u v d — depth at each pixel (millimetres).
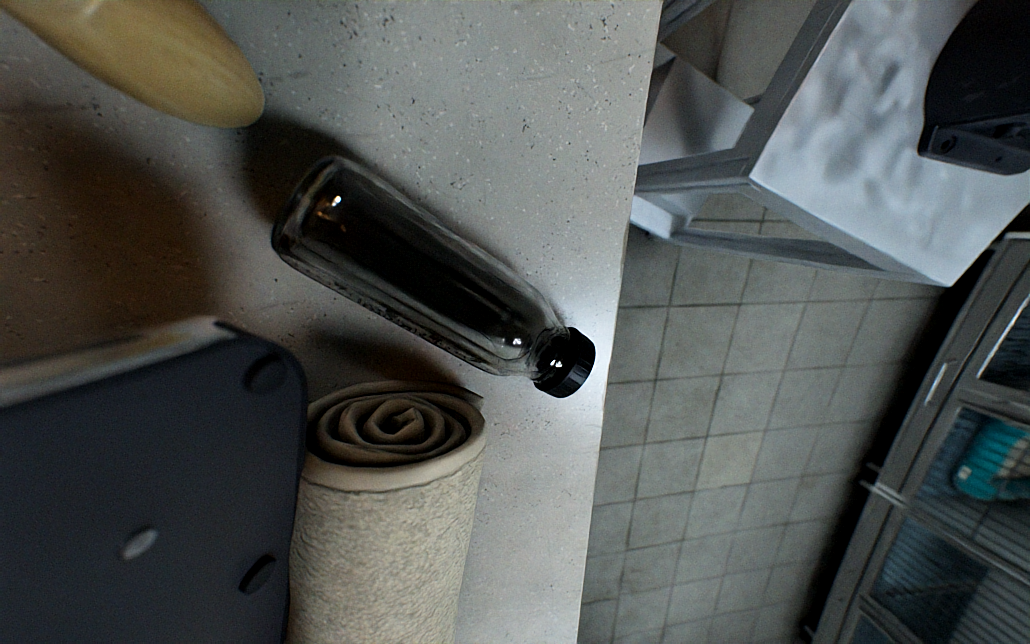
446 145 193
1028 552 1532
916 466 1673
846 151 434
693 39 1041
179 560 115
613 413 1435
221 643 150
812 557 2093
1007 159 475
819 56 390
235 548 135
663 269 1266
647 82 206
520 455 274
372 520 155
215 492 116
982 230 520
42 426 74
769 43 1093
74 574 91
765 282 1385
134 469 92
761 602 2134
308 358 214
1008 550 1468
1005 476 1678
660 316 1330
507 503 287
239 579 144
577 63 194
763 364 1527
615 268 240
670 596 1932
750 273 1355
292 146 179
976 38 401
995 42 393
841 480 1913
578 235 226
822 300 1478
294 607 181
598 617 1853
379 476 151
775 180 426
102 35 110
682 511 1730
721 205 1234
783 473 1799
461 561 204
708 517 1788
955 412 1534
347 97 177
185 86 128
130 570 102
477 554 298
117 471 89
